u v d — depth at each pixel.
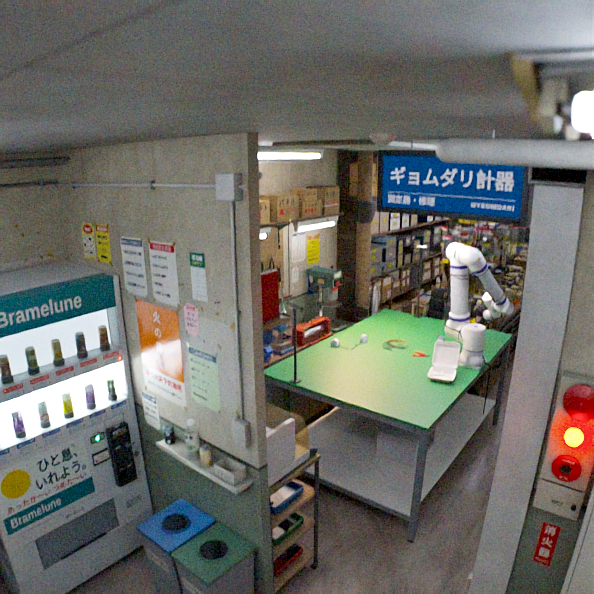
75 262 2.799
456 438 3.785
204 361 2.176
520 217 1.853
